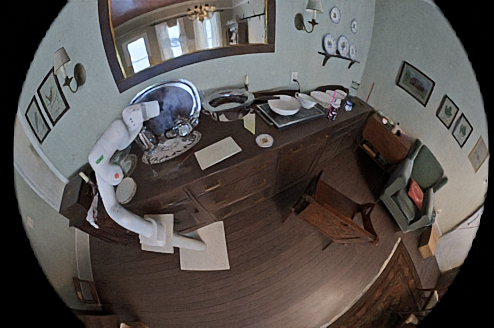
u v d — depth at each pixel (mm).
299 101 890
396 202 969
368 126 1486
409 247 705
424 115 743
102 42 246
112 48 318
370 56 1190
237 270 998
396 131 1199
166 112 783
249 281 921
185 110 841
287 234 1227
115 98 538
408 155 1046
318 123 907
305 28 697
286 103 964
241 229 1282
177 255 1051
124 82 500
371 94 1508
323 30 804
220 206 994
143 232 434
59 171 367
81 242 617
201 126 904
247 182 922
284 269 987
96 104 461
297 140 803
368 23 780
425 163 777
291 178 1290
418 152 887
